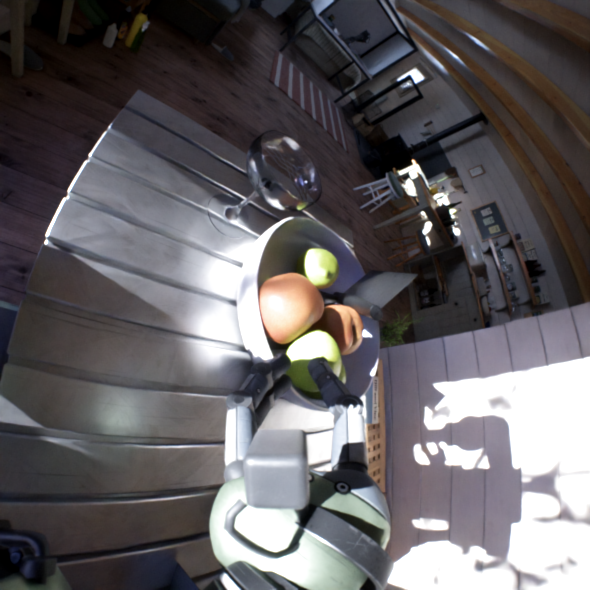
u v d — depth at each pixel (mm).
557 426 597
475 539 635
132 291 245
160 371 245
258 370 186
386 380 1185
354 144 3566
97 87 923
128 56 1084
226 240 356
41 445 142
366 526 84
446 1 1921
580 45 687
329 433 401
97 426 183
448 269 3225
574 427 552
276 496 57
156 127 308
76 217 213
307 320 279
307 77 3178
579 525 421
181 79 1369
